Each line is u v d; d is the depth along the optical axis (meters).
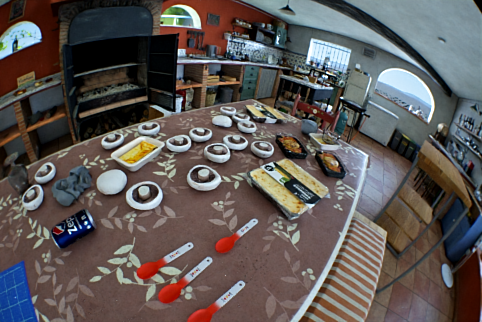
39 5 0.702
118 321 0.230
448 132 2.046
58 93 1.726
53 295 0.209
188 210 0.494
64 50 0.902
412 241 1.005
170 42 1.720
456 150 1.716
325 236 0.462
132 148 0.669
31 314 0.136
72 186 0.456
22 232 0.283
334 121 1.190
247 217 0.501
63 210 0.397
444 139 2.218
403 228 1.116
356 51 3.512
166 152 0.703
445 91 1.853
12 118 1.237
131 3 1.380
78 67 1.713
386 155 3.101
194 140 0.768
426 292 0.723
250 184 0.615
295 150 0.789
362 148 3.076
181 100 2.914
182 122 0.943
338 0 1.538
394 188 2.090
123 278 0.308
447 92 1.833
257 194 0.581
